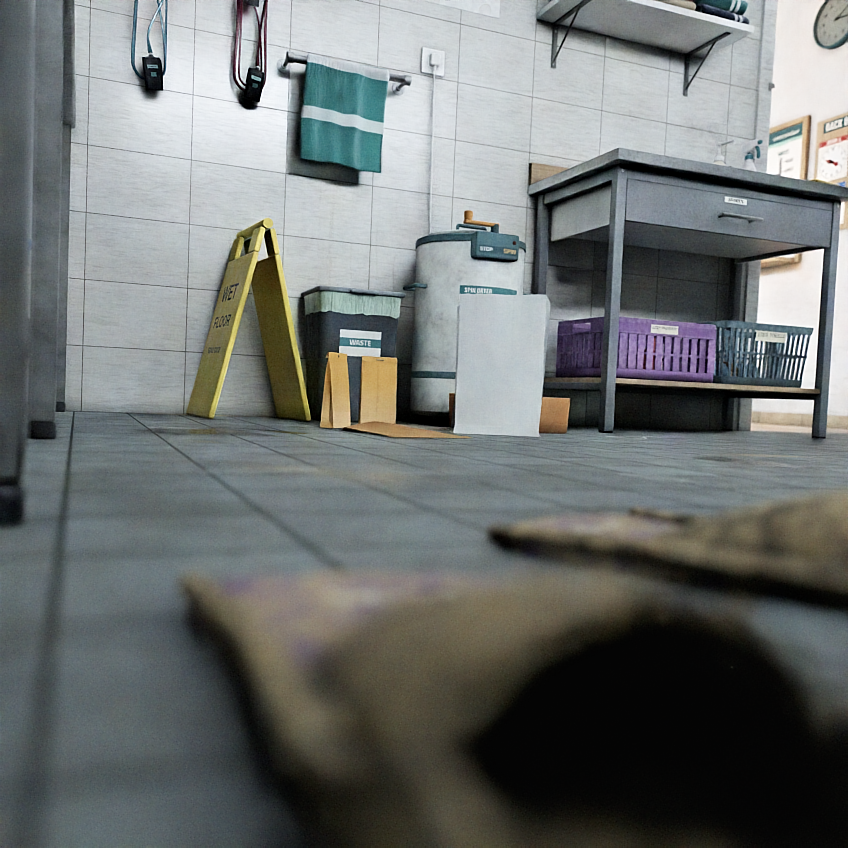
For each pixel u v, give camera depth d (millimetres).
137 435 1586
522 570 507
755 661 175
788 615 427
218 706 274
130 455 1162
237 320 2421
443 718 158
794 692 172
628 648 253
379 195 2899
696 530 517
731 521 509
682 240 3038
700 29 3123
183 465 1055
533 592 179
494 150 3054
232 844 193
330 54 2809
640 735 232
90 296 2569
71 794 213
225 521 640
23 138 571
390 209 2916
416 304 2737
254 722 262
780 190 2896
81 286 2558
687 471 1303
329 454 1330
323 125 2713
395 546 567
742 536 490
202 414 2457
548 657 298
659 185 2708
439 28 2949
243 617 302
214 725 258
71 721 257
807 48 4964
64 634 343
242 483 890
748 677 188
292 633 320
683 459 1578
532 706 250
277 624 331
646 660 245
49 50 1363
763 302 5220
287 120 2766
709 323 2982
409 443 1701
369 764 182
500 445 1768
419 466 1185
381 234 2909
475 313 2204
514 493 907
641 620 216
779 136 5113
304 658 291
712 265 3454
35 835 193
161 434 1646
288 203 2782
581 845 174
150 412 2652
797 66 5028
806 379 4899
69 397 2561
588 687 269
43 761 230
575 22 3105
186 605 395
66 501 709
